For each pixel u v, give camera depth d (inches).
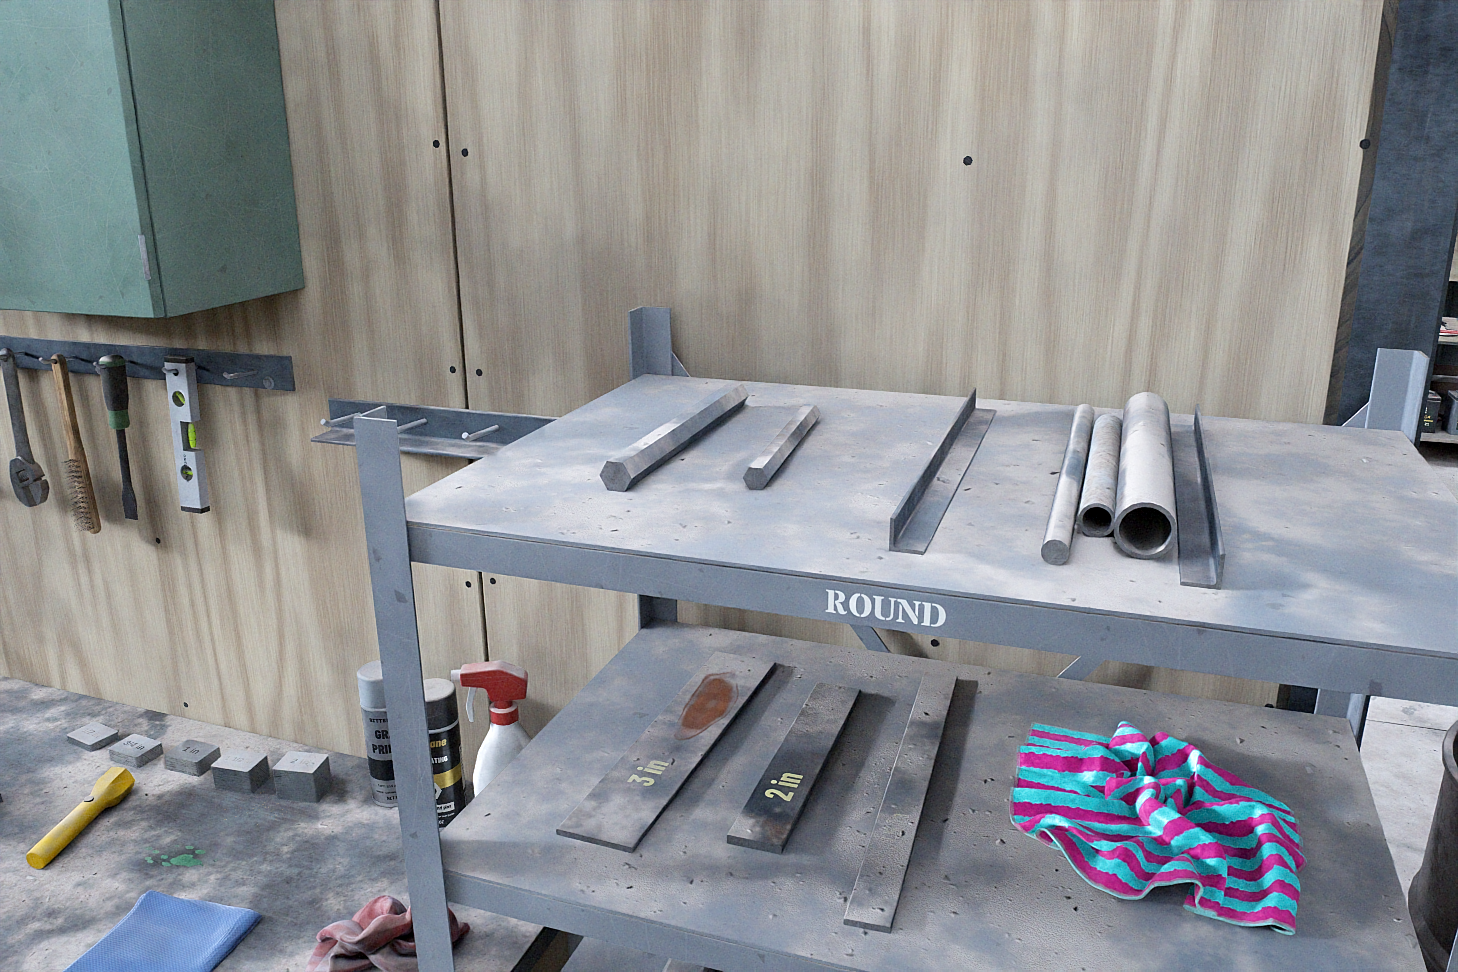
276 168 56.38
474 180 54.30
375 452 33.55
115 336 65.18
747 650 53.63
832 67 47.12
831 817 40.78
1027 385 48.33
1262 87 41.99
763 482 36.54
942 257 47.94
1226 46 41.99
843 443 41.77
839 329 50.40
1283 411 45.14
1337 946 33.90
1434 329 42.41
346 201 57.09
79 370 66.60
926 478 35.84
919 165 47.13
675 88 49.65
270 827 61.21
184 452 63.16
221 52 52.11
